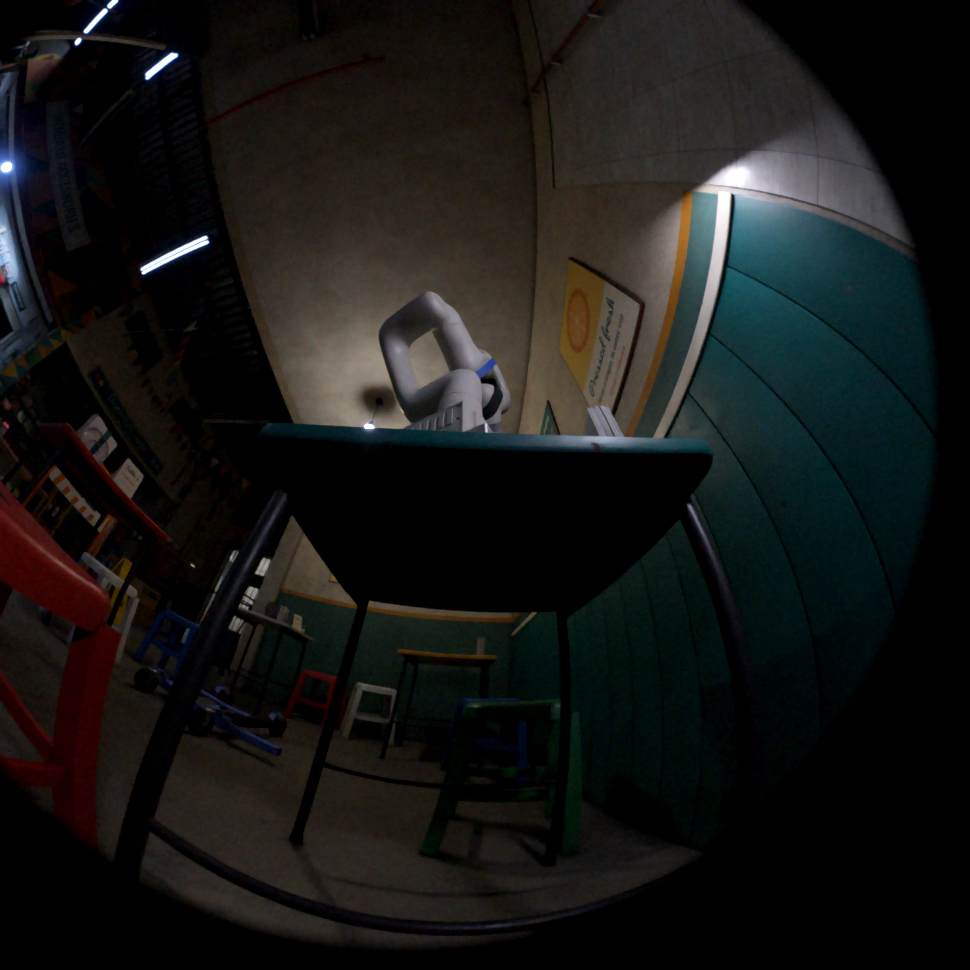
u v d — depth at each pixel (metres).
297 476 0.343
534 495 0.324
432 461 0.312
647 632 0.491
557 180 1.130
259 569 7.838
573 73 0.543
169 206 3.282
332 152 1.552
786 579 0.153
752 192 0.177
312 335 2.550
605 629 0.714
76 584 0.139
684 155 0.301
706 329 0.403
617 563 0.371
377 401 2.878
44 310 2.276
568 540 0.380
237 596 0.224
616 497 0.308
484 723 1.038
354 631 0.580
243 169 1.635
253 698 1.620
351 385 2.836
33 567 0.095
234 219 1.916
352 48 0.984
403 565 0.499
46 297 2.060
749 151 0.132
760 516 0.249
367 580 0.587
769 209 0.154
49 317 2.352
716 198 0.273
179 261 3.906
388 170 1.615
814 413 0.152
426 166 1.567
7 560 0.071
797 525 0.162
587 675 0.713
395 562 0.496
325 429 0.328
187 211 3.429
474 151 1.447
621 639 0.599
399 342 0.662
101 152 1.940
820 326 0.124
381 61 1.059
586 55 0.401
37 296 2.190
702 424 0.442
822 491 0.125
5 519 0.079
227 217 1.904
